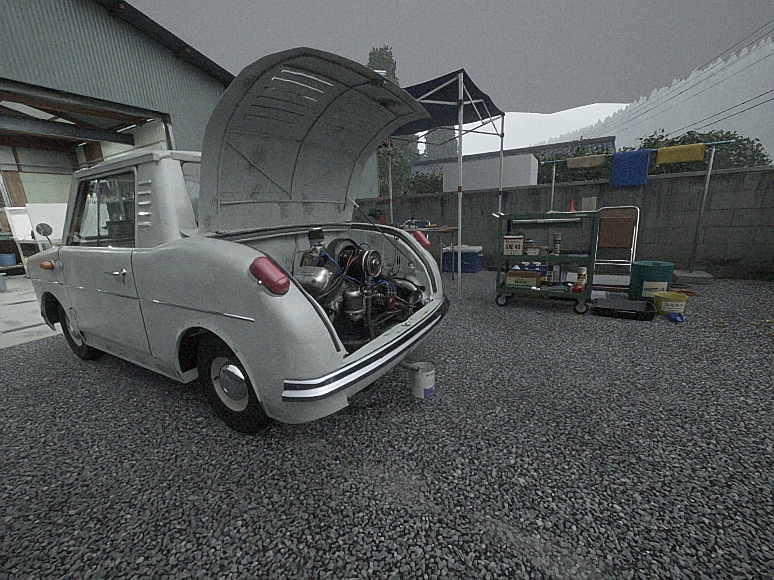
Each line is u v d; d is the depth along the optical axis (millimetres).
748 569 864
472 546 945
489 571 884
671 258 4026
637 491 1103
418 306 2015
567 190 4412
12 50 3107
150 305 1503
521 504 1069
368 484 1176
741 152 11649
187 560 949
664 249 4040
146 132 6212
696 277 3595
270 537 1006
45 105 5142
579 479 1159
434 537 980
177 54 4231
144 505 1139
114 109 3927
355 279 1575
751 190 3570
